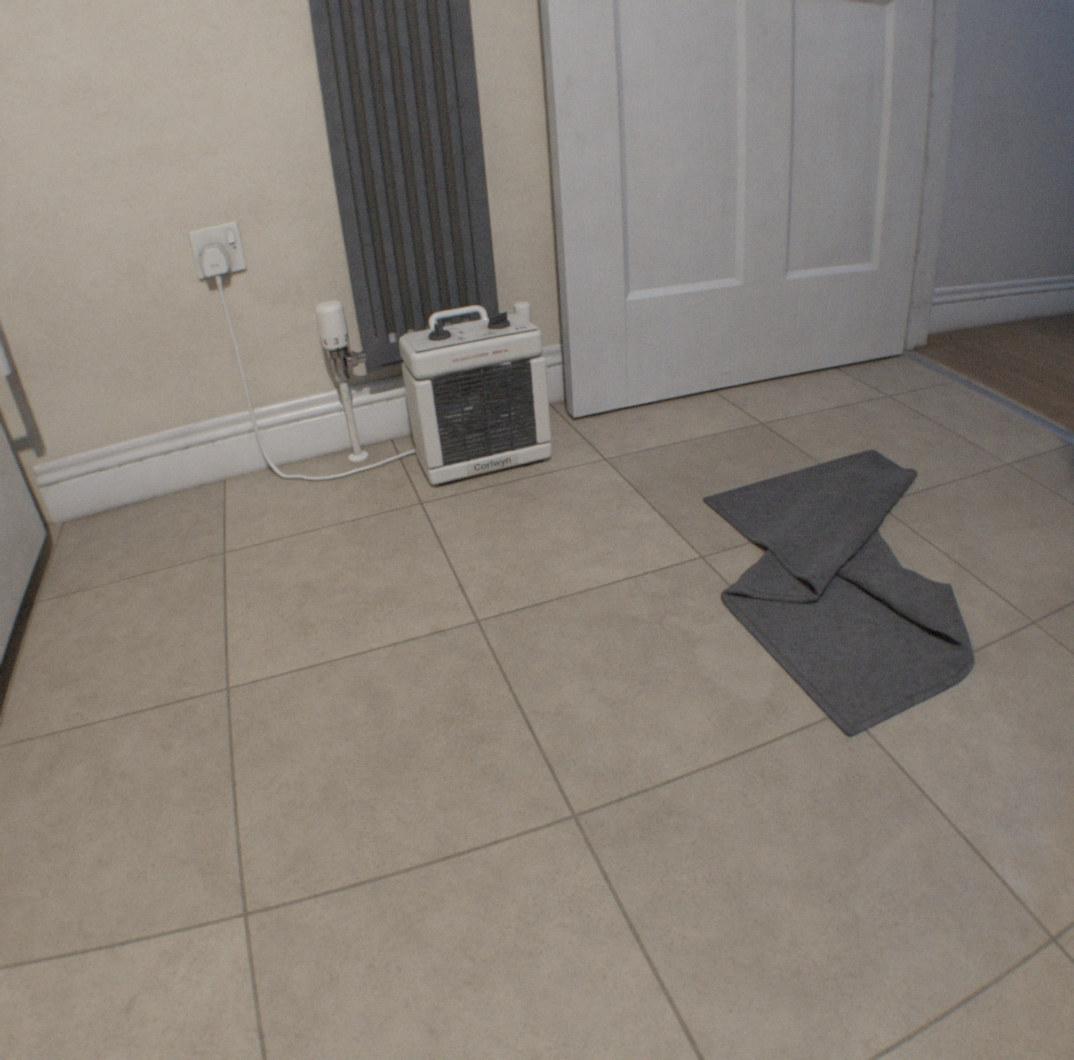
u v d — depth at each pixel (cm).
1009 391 148.4
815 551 102.6
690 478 124.5
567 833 69.9
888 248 149.2
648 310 138.5
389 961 59.5
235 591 107.0
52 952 59.0
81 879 66.2
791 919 59.8
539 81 121.0
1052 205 174.6
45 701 88.7
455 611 99.8
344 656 93.7
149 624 101.6
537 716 83.1
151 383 125.1
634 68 114.0
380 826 71.8
